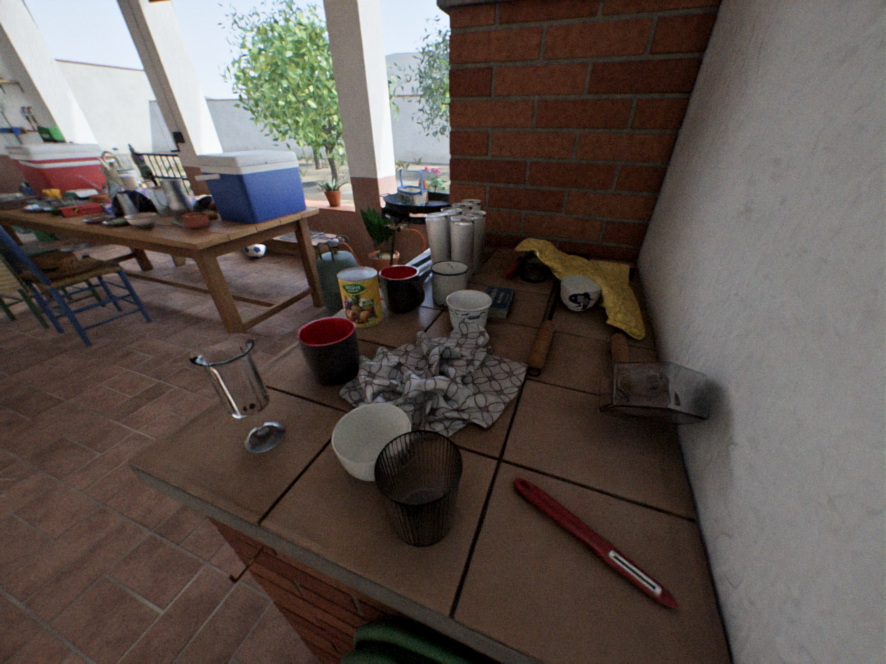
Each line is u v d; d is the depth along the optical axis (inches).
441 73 301.55
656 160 33.77
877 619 6.52
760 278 13.07
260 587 41.43
